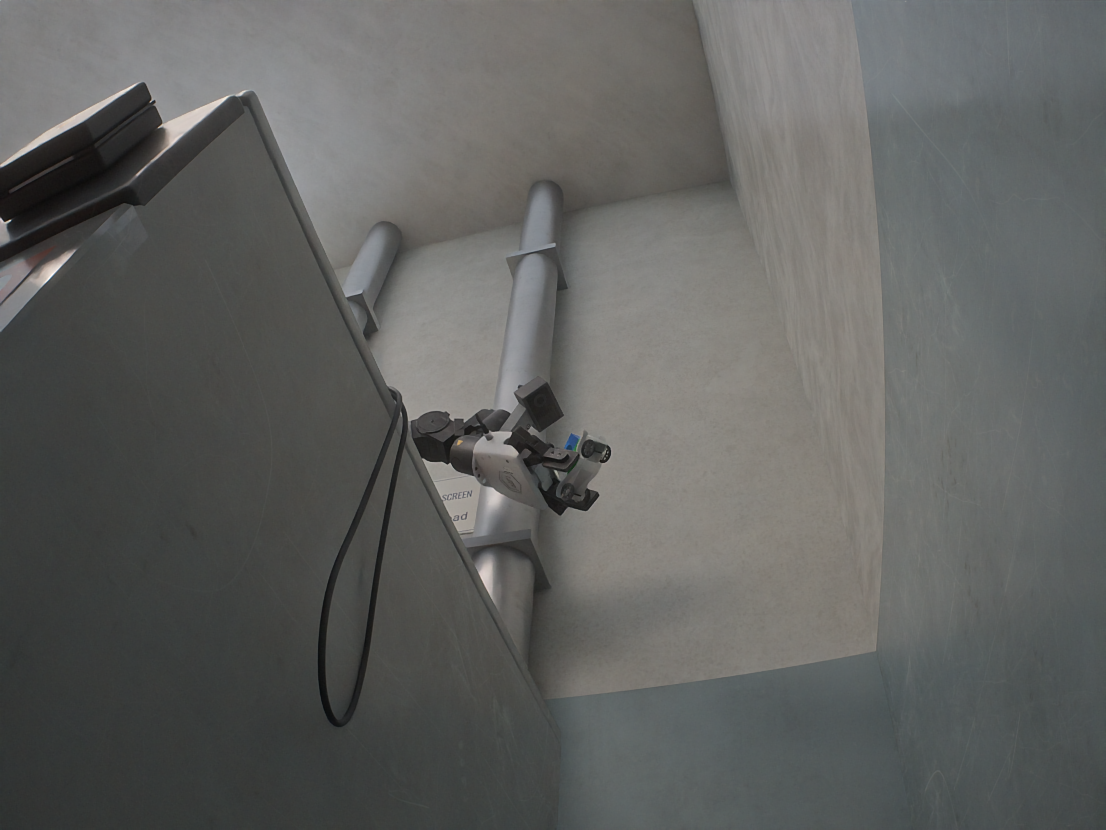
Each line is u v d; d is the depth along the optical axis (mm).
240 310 407
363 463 529
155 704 289
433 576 615
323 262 515
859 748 910
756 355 1546
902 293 593
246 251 420
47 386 261
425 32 1935
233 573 364
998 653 466
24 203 382
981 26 303
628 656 1119
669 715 1030
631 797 954
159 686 294
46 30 1869
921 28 383
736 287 1745
